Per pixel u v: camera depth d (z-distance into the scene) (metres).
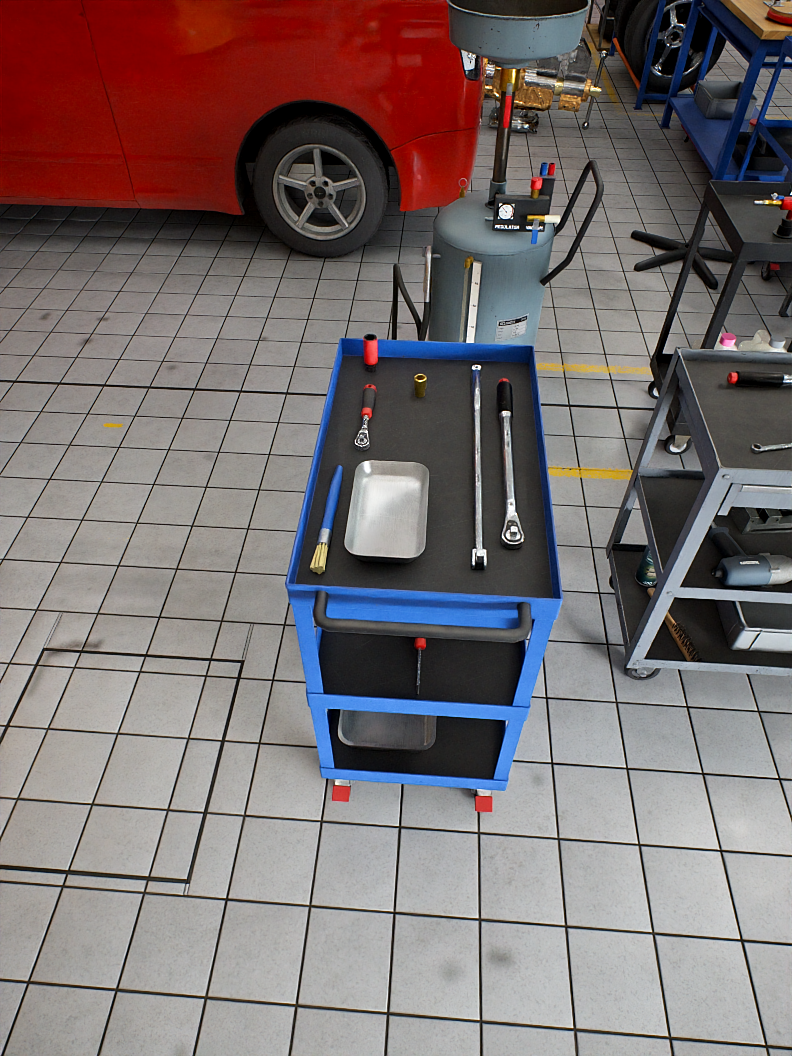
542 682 2.035
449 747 1.750
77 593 2.254
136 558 2.353
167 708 1.980
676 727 1.940
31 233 3.976
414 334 3.272
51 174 3.493
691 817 1.775
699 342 2.616
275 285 3.579
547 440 2.760
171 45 3.027
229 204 3.532
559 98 5.025
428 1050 1.454
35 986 1.531
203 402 2.925
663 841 1.735
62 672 2.058
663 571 1.660
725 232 2.176
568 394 2.961
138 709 1.978
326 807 1.792
